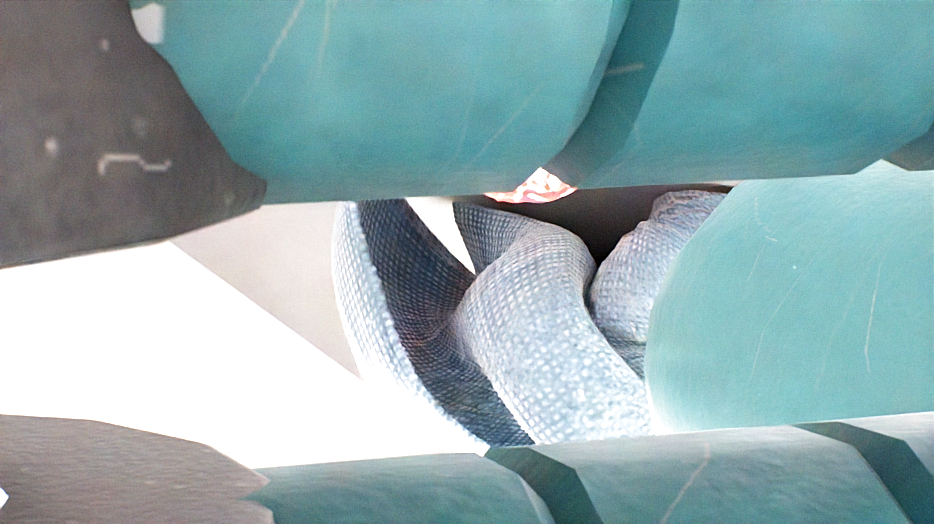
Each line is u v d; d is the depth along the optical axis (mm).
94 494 65
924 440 70
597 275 387
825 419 131
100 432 73
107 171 53
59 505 64
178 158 55
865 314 130
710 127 61
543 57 57
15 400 537
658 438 72
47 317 544
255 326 566
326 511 64
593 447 71
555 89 58
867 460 71
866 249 132
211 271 547
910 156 68
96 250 54
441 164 61
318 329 543
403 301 426
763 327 136
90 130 53
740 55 58
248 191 59
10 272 542
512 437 401
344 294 396
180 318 558
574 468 67
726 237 142
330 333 541
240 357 563
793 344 133
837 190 138
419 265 433
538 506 66
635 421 373
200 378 557
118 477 67
